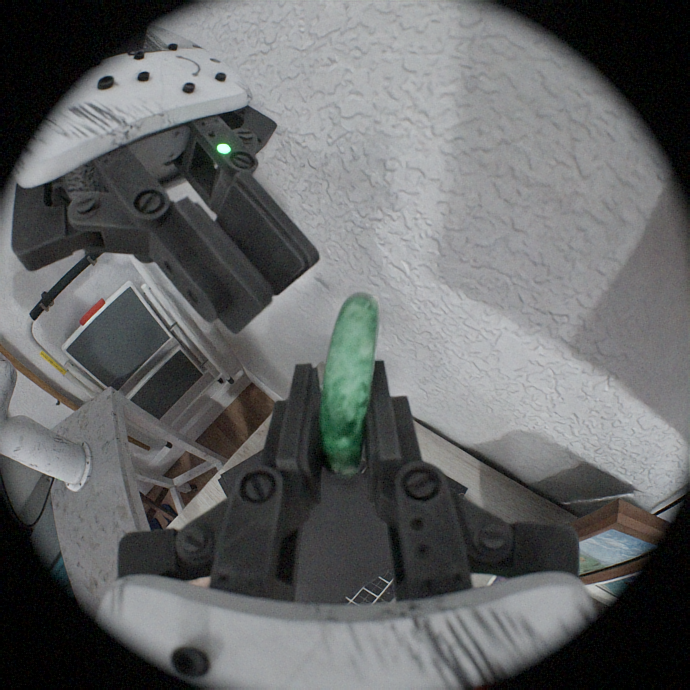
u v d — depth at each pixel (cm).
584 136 7.3
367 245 24.1
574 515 27.4
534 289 16.0
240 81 7.2
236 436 126.0
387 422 6.7
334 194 21.9
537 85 7.0
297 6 8.7
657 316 9.5
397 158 15.9
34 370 45.5
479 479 34.0
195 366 95.7
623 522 10.5
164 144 6.8
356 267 27.3
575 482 25.3
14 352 37.9
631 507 11.0
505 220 14.3
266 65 14.2
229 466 37.5
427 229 18.9
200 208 6.3
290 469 6.1
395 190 18.1
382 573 24.9
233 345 110.4
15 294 34.3
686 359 8.4
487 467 34.9
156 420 65.6
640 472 15.7
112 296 58.5
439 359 28.9
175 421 99.0
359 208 21.5
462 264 19.0
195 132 6.8
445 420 37.5
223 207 8.1
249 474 5.9
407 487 5.6
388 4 7.0
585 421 19.1
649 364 11.4
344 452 7.1
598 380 15.9
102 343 59.7
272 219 7.7
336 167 19.5
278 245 8.1
